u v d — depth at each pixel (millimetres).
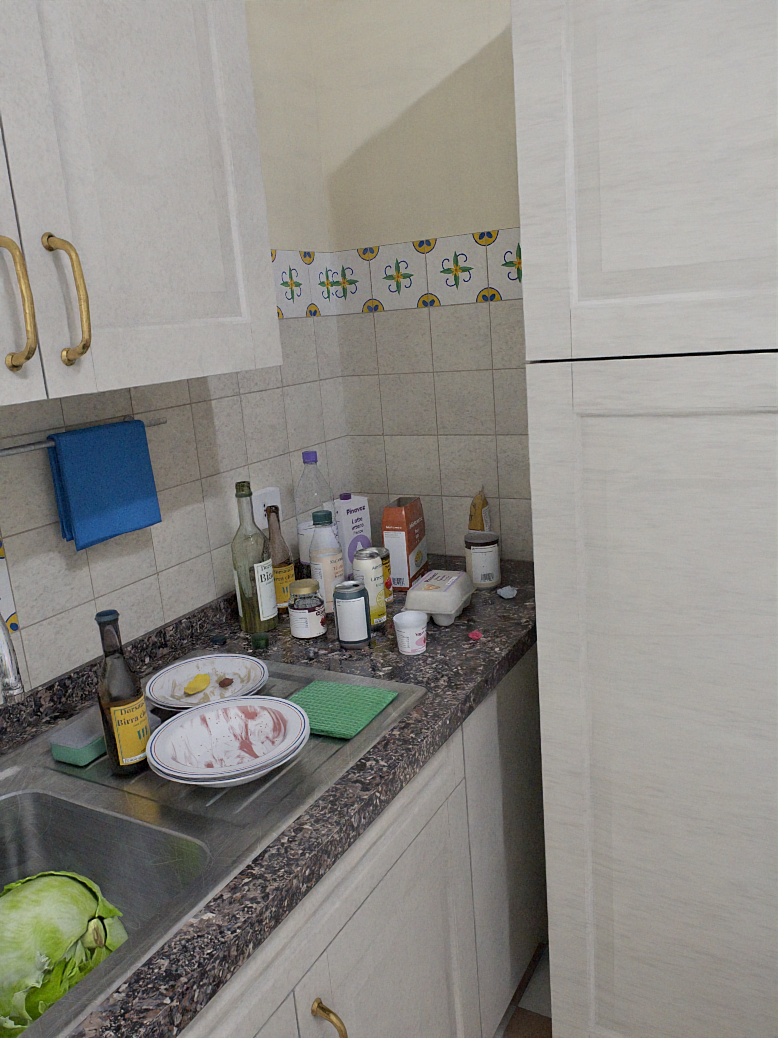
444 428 1945
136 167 1022
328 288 1983
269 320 1266
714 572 1147
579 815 1348
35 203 898
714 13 985
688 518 1147
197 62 1106
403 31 1765
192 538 1612
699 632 1178
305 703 1268
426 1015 1296
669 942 1324
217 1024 855
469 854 1425
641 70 1039
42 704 1302
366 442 2061
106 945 892
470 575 1758
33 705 1288
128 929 1050
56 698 1325
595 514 1216
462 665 1380
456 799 1356
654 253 1085
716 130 1015
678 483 1142
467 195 1783
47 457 1312
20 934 829
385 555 1681
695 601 1170
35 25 887
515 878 1630
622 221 1095
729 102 1000
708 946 1291
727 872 1245
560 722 1323
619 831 1320
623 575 1213
